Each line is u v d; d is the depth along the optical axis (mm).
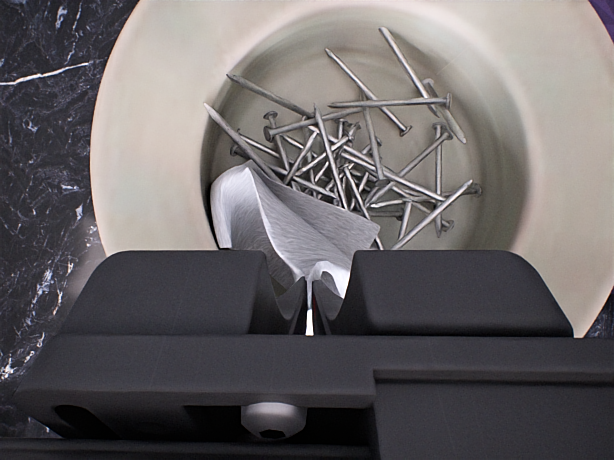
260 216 199
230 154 220
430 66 220
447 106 198
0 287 246
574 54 173
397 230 239
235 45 169
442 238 238
